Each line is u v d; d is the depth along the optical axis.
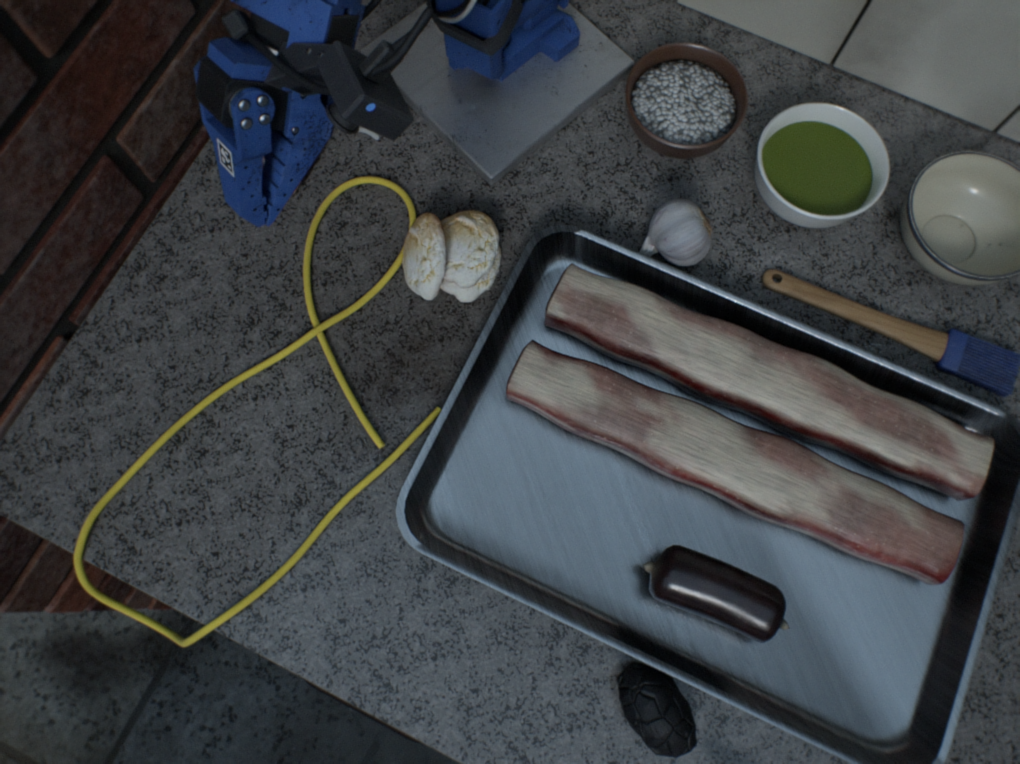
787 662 0.561
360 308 0.632
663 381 0.617
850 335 0.632
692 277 0.611
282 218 0.653
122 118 0.579
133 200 0.623
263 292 0.634
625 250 0.617
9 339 0.566
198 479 0.592
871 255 0.651
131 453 0.597
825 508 0.549
